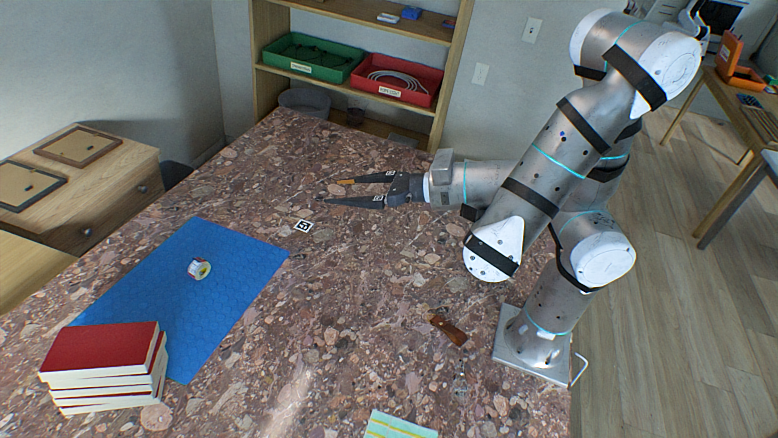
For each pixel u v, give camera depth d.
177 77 2.505
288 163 1.656
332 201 0.955
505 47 2.264
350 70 2.308
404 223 1.492
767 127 2.888
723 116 4.999
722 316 2.602
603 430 1.961
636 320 2.482
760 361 2.386
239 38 2.673
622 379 2.175
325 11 2.019
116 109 2.159
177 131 2.644
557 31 2.153
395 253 1.378
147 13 2.167
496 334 1.183
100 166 1.749
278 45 2.409
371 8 2.151
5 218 1.480
